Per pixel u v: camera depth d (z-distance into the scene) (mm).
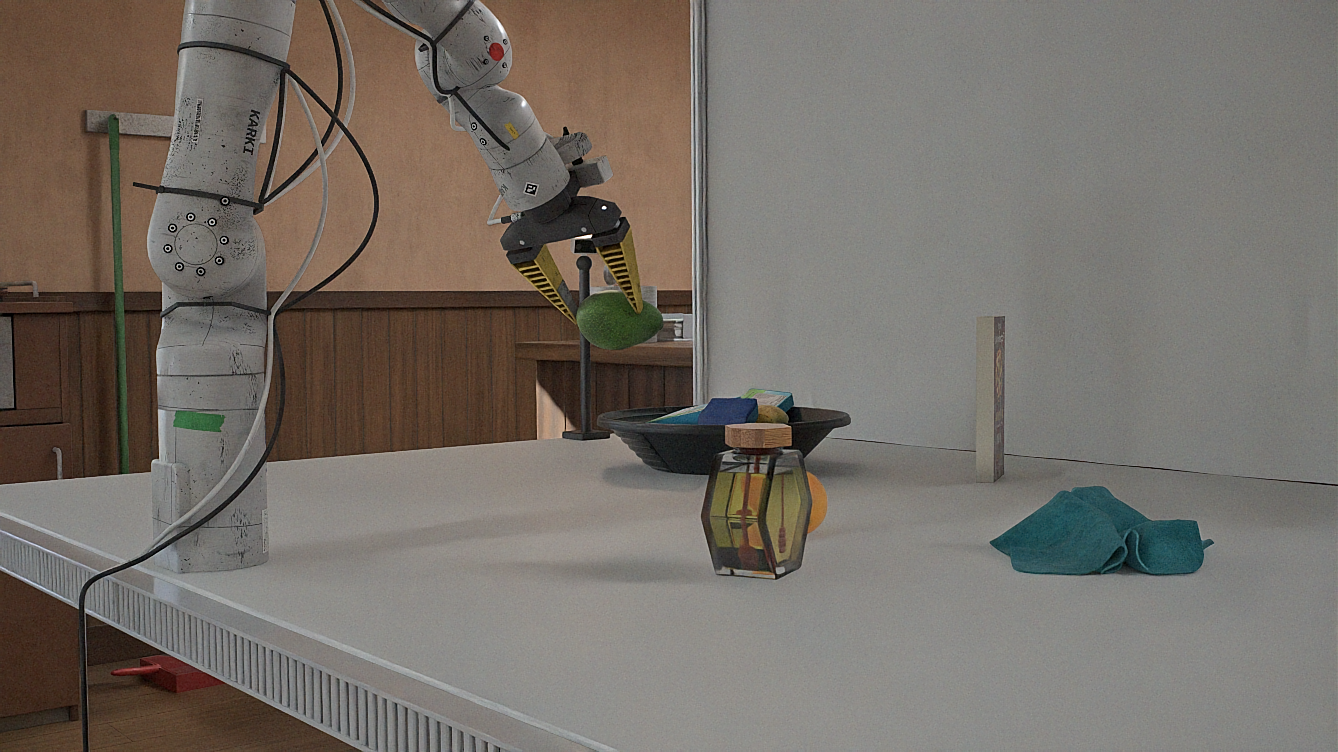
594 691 853
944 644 961
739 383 2573
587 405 2419
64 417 3440
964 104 2164
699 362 2617
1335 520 1476
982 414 1794
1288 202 1783
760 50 2495
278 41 1240
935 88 2201
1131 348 1961
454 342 4731
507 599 1119
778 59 2467
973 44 2148
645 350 3019
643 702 828
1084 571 1195
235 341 1253
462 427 4762
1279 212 1791
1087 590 1134
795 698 834
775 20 2468
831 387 2398
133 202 4060
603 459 2103
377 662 937
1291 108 1776
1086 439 2024
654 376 3079
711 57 2594
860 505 1612
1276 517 1499
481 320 4794
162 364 1245
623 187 5153
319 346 4429
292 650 972
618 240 1534
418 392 4654
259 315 1302
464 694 854
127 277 4057
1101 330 1994
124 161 4040
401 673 912
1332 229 1748
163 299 1294
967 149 2164
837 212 2374
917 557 1285
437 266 4685
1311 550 1303
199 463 1238
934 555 1294
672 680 876
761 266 2514
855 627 1013
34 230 3895
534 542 1383
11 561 1486
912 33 2231
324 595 1140
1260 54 1800
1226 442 1851
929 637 981
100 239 4006
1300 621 1020
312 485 1831
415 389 4647
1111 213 1974
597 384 3244
